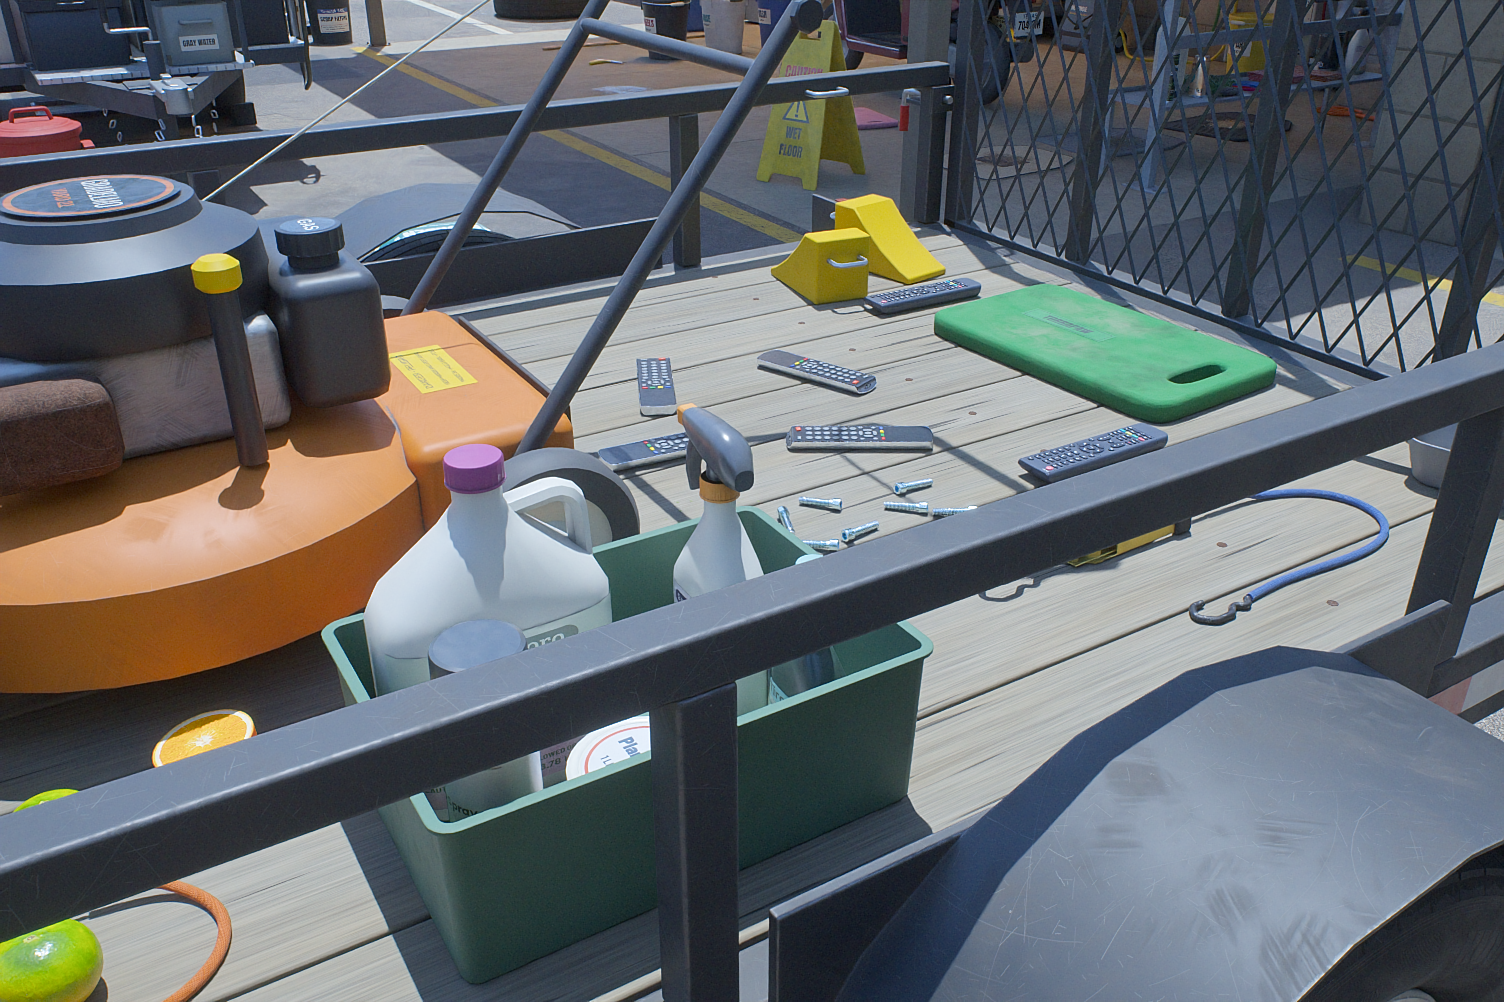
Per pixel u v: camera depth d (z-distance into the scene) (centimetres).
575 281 225.0
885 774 100.1
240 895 94.0
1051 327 193.7
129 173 178.5
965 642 123.5
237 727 104.5
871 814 101.7
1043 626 126.0
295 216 132.9
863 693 94.5
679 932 79.1
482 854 81.3
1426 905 85.8
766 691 110.2
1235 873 78.6
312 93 692.6
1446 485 113.8
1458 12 162.0
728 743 73.6
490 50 833.5
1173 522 88.2
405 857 94.6
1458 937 89.3
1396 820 80.3
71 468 104.6
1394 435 99.1
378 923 91.6
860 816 100.8
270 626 108.4
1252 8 758.8
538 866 84.4
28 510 106.9
